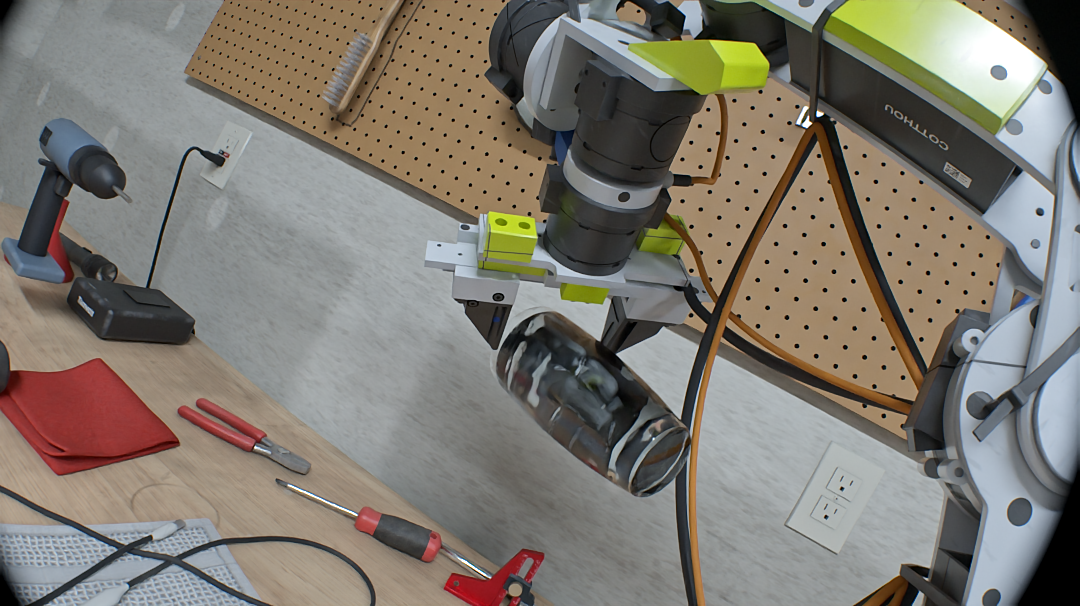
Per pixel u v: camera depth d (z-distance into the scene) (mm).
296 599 414
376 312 772
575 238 295
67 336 585
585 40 245
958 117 164
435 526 660
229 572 397
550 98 280
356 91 806
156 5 1022
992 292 539
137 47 1018
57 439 398
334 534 532
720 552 607
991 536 129
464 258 328
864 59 187
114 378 521
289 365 801
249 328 831
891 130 212
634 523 638
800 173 616
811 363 587
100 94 1034
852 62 198
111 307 628
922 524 548
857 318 579
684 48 213
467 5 772
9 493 321
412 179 758
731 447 620
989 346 143
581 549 651
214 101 923
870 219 587
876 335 571
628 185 272
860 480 570
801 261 604
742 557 599
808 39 212
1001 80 151
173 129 945
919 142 200
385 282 774
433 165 751
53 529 325
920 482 555
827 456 585
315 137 844
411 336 751
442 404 725
